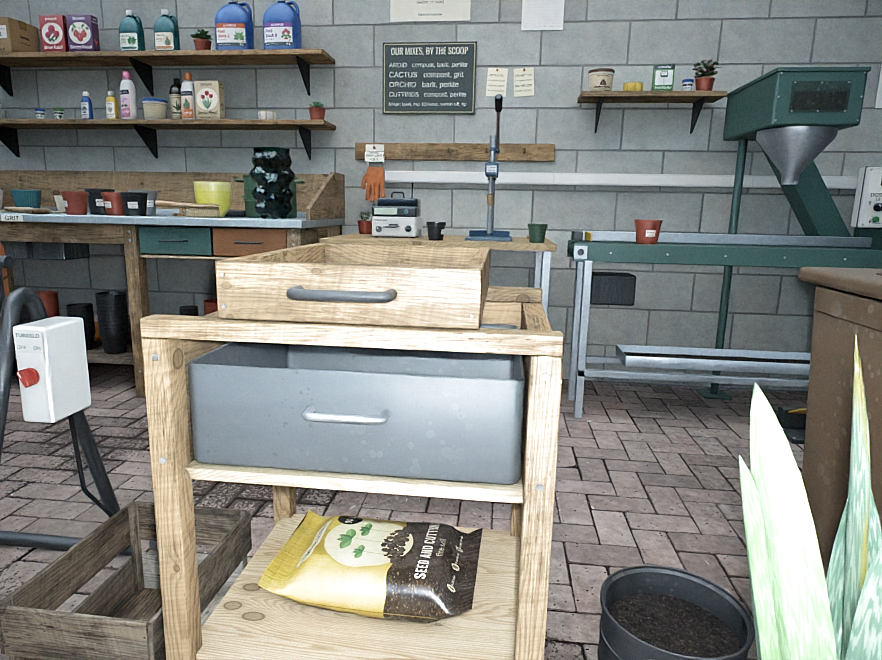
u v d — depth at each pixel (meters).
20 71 3.450
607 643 1.128
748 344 3.255
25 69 3.444
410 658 1.048
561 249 3.277
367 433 0.939
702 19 2.980
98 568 1.321
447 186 3.285
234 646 1.068
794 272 3.156
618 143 3.138
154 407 0.942
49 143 3.512
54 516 1.829
